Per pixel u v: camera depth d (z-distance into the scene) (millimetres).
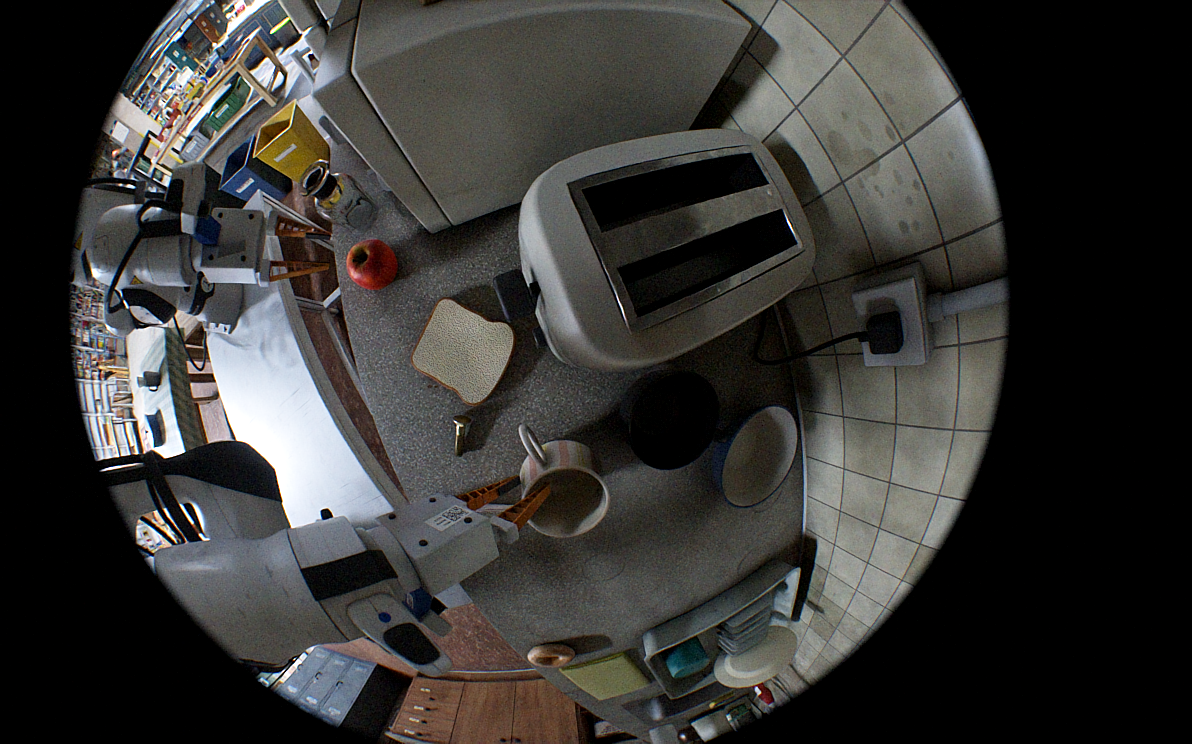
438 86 153
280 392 417
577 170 182
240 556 51
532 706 477
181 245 121
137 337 1207
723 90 284
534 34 135
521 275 200
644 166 182
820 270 252
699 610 260
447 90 160
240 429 399
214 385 1186
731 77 257
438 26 113
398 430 335
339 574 83
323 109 125
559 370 348
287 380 422
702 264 245
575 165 183
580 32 140
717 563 293
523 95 190
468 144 225
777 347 350
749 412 287
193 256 139
